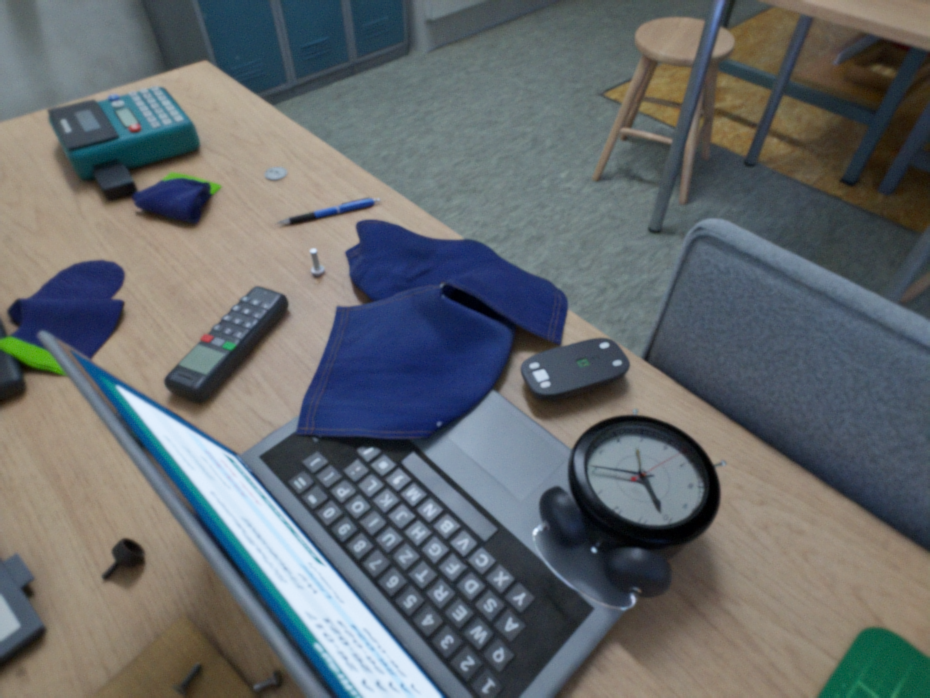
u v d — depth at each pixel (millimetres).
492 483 557
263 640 485
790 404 583
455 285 652
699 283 602
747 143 2377
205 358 643
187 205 813
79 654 480
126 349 684
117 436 336
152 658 473
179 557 529
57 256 786
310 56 2546
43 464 589
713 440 607
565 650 465
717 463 537
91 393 354
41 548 535
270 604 290
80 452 597
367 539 520
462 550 514
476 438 588
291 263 779
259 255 789
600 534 496
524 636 471
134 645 483
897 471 542
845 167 2266
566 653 464
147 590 511
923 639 489
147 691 459
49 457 594
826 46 2928
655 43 1899
